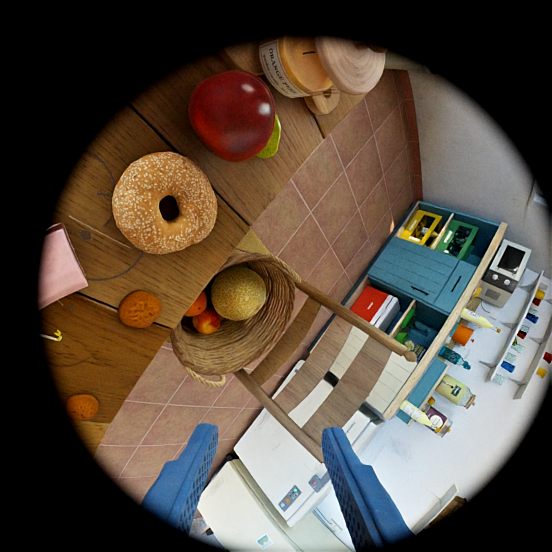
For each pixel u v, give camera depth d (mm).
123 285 204
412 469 1793
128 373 245
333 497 1958
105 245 179
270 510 1662
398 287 1930
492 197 1661
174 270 233
